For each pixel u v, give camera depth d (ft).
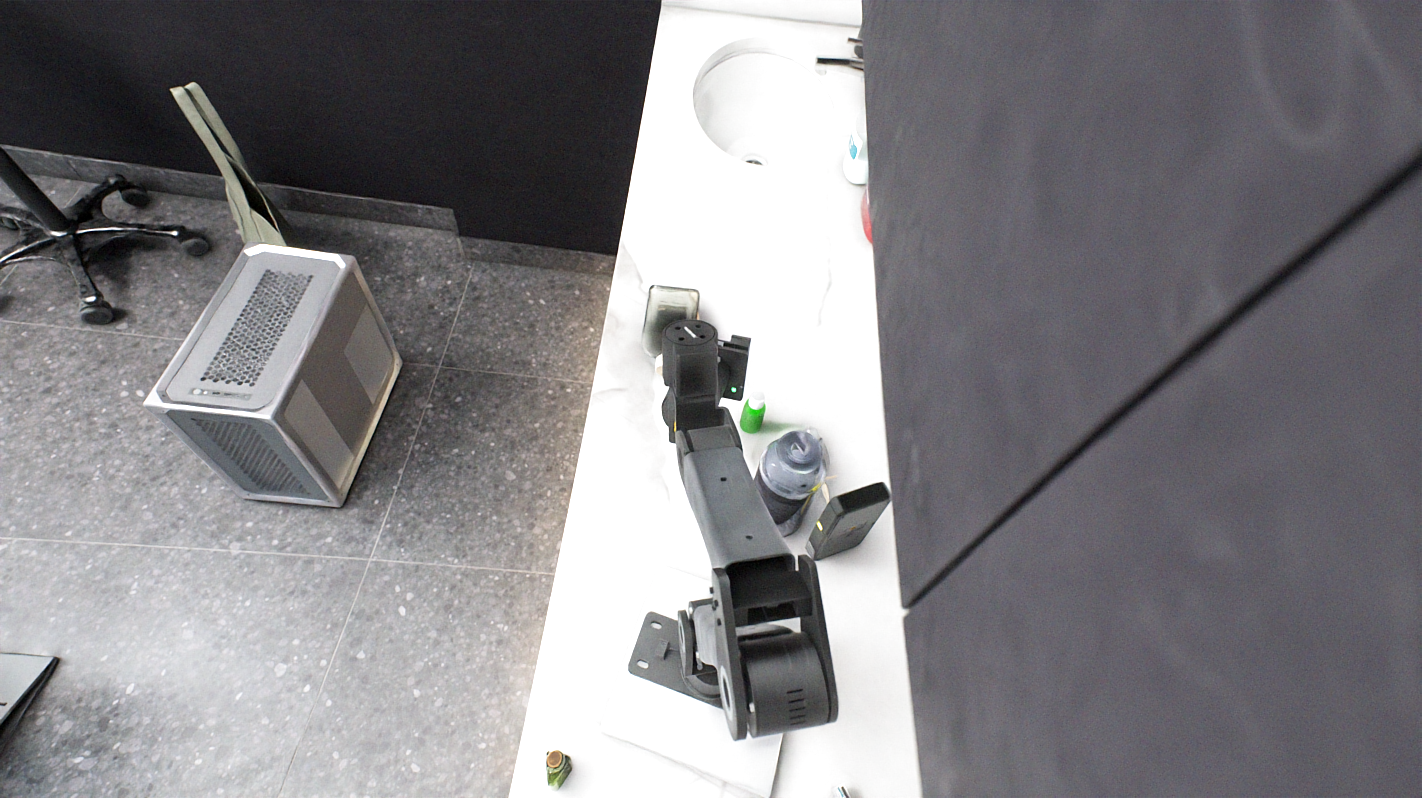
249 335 5.731
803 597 1.896
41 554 6.327
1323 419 0.532
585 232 7.863
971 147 1.221
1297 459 0.548
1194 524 0.634
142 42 7.040
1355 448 0.509
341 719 5.782
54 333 7.434
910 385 1.369
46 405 7.028
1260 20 0.643
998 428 0.993
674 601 3.209
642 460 3.629
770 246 4.497
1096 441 0.800
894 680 3.166
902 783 2.969
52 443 6.837
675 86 5.268
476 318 7.897
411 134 7.517
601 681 3.072
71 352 7.335
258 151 7.912
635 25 5.958
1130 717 0.694
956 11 1.402
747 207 4.667
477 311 7.949
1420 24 0.512
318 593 6.257
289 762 5.627
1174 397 0.671
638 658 3.043
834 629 3.256
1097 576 0.753
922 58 1.576
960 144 1.274
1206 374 0.638
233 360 5.595
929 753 1.132
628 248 4.401
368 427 6.940
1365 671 0.492
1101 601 0.744
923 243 1.396
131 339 7.455
